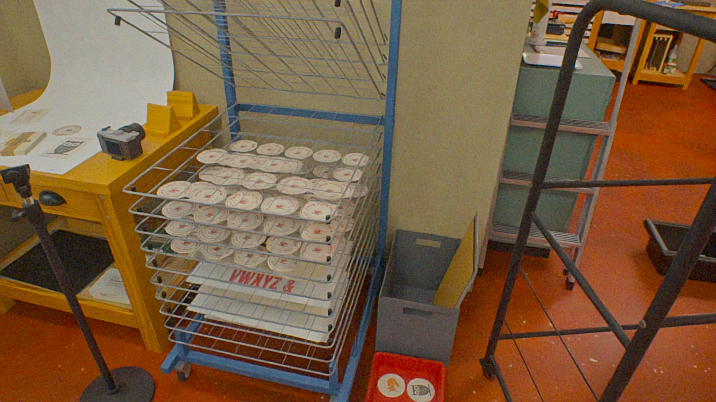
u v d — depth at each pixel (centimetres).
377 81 146.7
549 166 190.8
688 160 311.8
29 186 102.7
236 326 175.9
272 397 149.8
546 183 115.3
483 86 148.1
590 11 88.4
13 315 176.9
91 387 148.4
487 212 172.6
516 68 142.7
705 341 172.2
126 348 165.2
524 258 215.3
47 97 175.6
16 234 195.7
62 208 134.9
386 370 159.5
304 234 114.5
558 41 215.1
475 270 139.9
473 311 185.2
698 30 62.3
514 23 135.9
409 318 151.9
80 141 142.7
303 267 131.0
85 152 136.2
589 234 233.0
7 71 180.7
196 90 173.6
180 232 124.1
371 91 157.9
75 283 167.3
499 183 200.4
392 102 148.3
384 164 161.2
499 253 218.3
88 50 172.9
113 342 167.3
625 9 77.5
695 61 439.7
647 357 165.6
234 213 121.9
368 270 201.9
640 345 77.1
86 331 128.2
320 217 110.5
